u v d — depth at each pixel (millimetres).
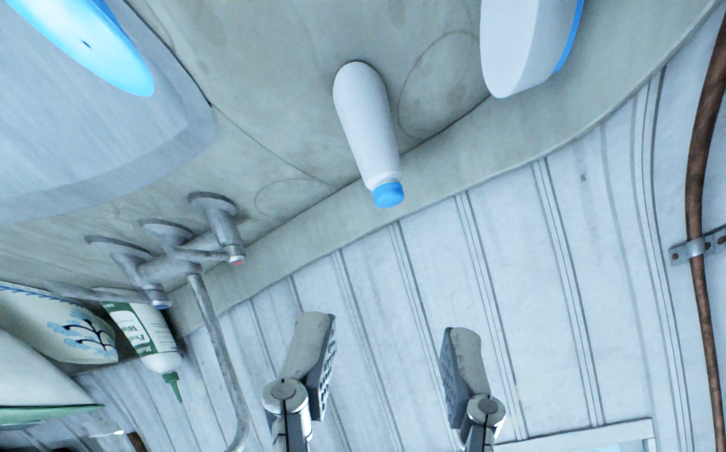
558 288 543
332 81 405
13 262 681
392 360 673
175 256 468
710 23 431
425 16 389
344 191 580
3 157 522
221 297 737
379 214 574
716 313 480
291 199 567
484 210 541
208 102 414
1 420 772
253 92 405
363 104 401
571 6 394
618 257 500
